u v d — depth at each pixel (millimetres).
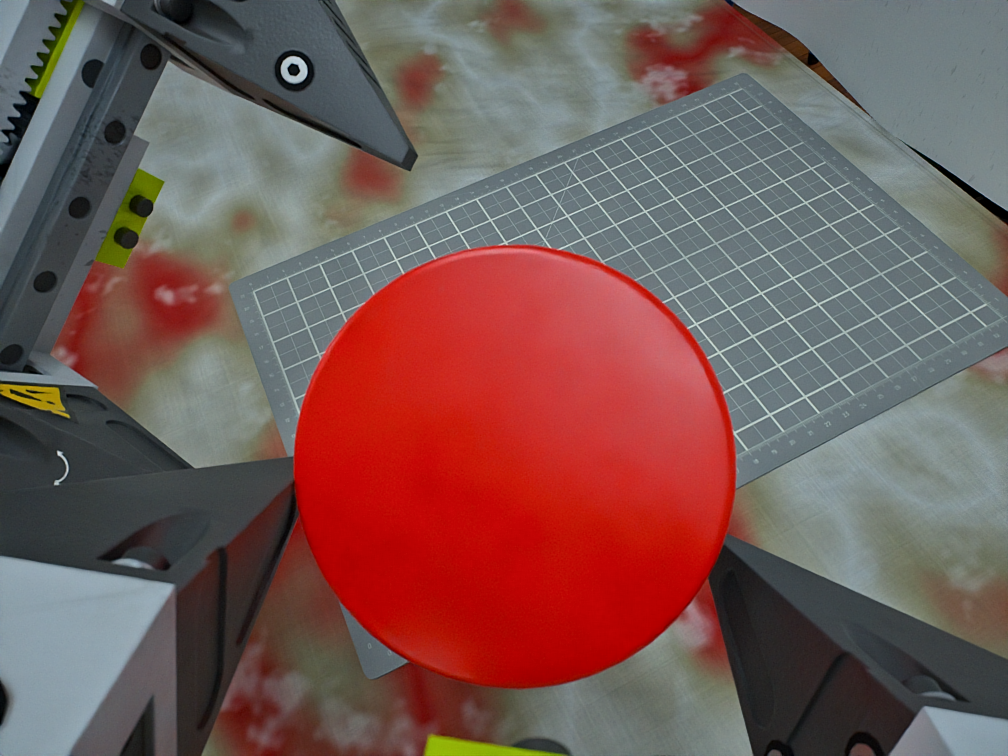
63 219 163
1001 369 412
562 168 529
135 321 489
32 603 63
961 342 421
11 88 150
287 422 432
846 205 485
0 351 165
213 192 552
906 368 415
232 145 580
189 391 454
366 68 154
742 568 123
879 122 527
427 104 586
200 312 488
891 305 439
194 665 80
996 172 467
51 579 66
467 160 546
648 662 345
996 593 348
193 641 78
